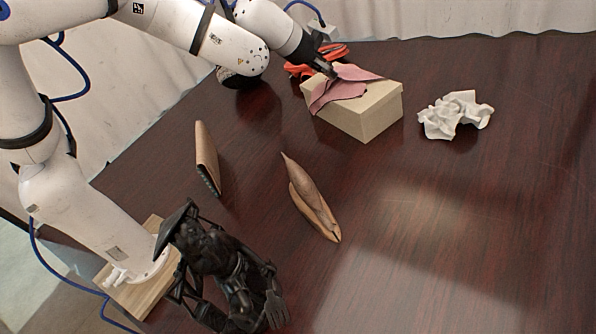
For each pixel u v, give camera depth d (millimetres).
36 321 1935
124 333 1695
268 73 1236
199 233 390
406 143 767
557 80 758
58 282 2107
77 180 547
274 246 679
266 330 563
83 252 851
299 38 657
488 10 926
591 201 546
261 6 580
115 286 677
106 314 1814
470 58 917
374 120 780
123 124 1174
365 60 1084
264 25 602
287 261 645
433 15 1009
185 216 390
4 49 434
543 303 468
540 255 512
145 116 1220
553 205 560
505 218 570
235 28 532
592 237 507
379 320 519
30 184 506
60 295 2022
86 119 1050
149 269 706
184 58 1322
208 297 644
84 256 839
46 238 943
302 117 969
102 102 1099
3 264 2417
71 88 1002
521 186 603
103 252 629
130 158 1113
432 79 904
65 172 539
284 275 626
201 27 509
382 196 683
